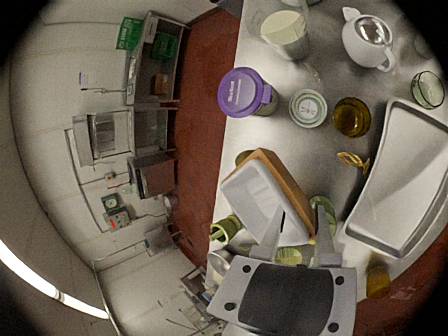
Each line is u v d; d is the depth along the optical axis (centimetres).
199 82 161.7
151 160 220.7
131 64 137.9
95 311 91.1
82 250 177.4
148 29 98.7
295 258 28.5
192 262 336.3
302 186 33.3
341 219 26.4
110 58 118.7
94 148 165.6
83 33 60.8
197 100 173.4
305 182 32.5
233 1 56.9
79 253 170.8
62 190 132.5
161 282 260.5
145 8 75.1
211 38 124.7
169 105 226.8
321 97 22.2
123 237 264.9
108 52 110.3
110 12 57.6
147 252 332.8
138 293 212.9
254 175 16.3
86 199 175.4
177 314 192.2
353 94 17.9
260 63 30.7
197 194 229.8
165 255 340.2
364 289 18.7
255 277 5.8
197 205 239.7
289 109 28.5
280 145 35.1
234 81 26.6
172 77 169.0
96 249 208.0
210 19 112.6
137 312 167.5
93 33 72.6
